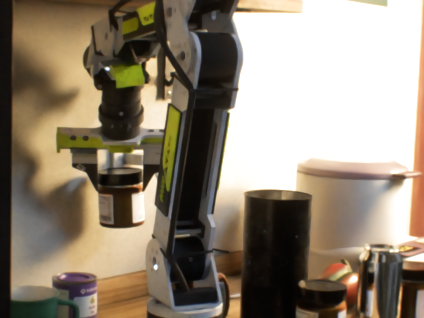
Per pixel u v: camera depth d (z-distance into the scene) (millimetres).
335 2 1969
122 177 1462
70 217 1502
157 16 1107
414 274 1490
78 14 1469
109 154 1549
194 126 1187
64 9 1448
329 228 1657
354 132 2073
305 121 1936
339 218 1649
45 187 1458
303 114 1928
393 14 2140
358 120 2080
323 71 1963
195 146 1199
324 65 1964
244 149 1802
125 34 1277
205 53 1104
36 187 1445
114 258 1582
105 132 1405
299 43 1893
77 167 1432
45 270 1476
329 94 1988
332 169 1648
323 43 1953
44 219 1464
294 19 1872
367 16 2060
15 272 1433
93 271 1551
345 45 2010
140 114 1396
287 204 1389
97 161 1430
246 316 1430
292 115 1901
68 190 1493
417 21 2221
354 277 1530
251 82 1796
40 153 1444
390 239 1671
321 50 1950
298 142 1926
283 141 1889
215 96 1138
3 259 750
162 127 1633
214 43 1112
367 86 2089
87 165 1432
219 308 1198
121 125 1376
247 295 1426
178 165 1126
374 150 2141
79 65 1482
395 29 2153
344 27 2000
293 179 1927
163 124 1634
